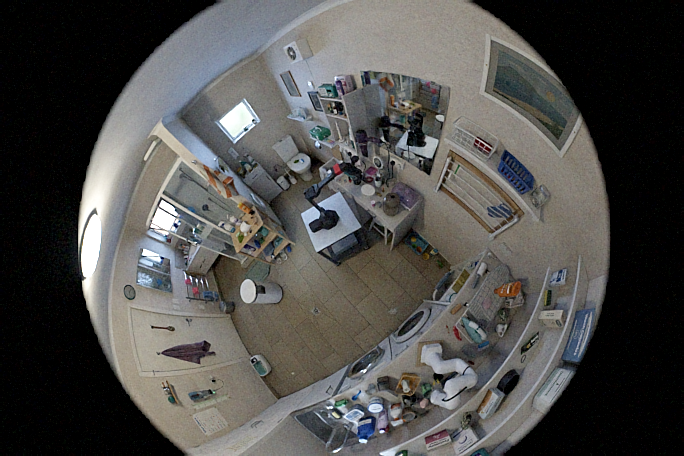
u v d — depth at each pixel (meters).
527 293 0.607
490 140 0.420
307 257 2.240
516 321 0.561
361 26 0.270
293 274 2.202
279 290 2.084
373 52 0.435
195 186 1.645
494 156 0.435
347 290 1.952
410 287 1.776
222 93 1.014
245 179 2.095
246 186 2.116
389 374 0.793
